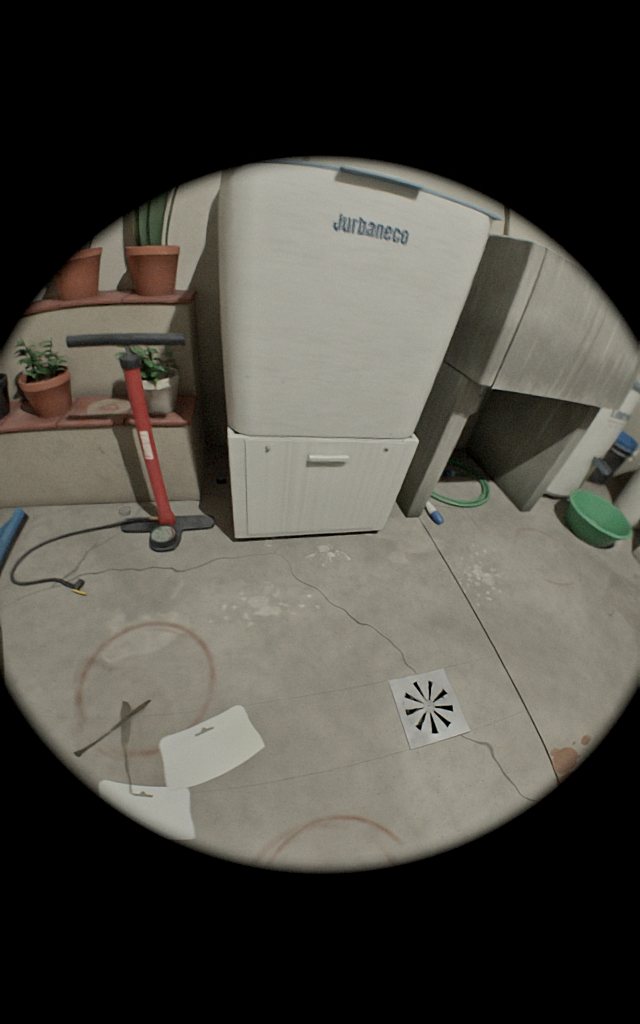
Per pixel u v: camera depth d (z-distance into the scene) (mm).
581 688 729
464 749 608
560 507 1352
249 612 782
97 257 694
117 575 797
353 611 827
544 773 568
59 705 547
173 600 773
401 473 866
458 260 508
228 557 896
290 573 887
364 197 417
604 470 1152
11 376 779
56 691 565
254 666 687
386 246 477
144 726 561
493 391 1370
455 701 683
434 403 932
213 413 1218
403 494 1143
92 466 872
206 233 808
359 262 490
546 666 771
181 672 651
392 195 418
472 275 541
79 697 569
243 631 744
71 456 834
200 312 962
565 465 1246
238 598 806
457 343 800
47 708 534
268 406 650
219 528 972
